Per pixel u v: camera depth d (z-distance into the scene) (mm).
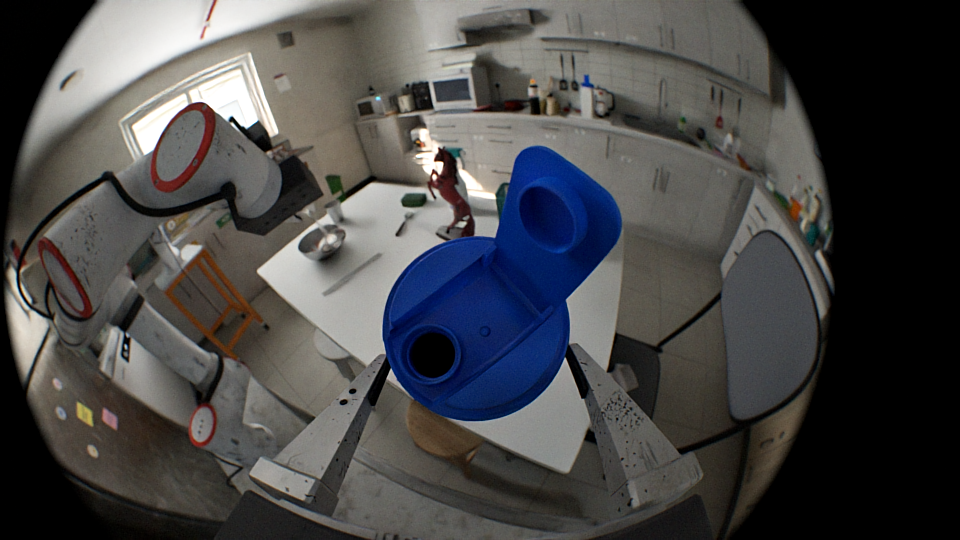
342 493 400
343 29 2117
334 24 1999
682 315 982
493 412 95
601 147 1356
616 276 544
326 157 2689
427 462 891
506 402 91
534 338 99
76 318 79
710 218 972
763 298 169
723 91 573
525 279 106
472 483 779
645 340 995
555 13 1009
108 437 233
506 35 1556
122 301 254
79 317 83
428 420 667
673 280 1175
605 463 52
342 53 2276
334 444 74
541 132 1585
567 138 1487
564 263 79
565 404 371
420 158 2622
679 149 918
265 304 1920
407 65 2319
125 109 774
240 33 1282
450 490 685
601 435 61
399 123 2541
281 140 2182
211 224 1526
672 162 1027
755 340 166
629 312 1154
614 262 579
